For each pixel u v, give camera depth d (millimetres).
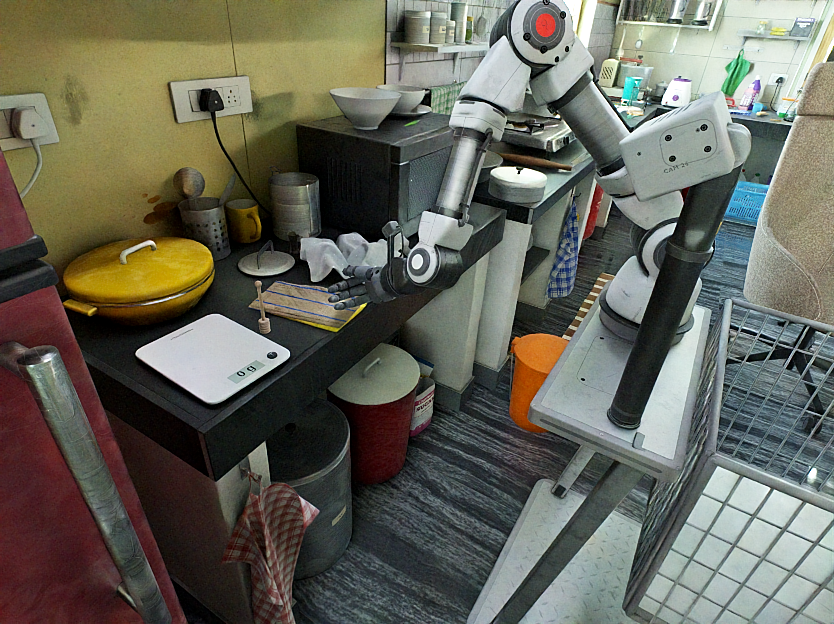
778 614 828
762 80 4034
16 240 318
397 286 793
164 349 839
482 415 1933
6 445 352
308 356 875
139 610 450
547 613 1157
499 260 1796
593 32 3809
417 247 764
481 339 2001
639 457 669
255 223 1214
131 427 909
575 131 783
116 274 885
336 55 1462
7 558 379
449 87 1971
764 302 2001
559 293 2424
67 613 444
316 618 1258
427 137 1249
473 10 2074
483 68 703
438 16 1674
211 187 1226
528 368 1716
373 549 1427
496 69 700
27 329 340
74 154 935
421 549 1436
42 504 390
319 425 1274
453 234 747
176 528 1041
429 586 1345
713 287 3020
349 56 1512
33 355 303
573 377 800
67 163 929
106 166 993
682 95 3841
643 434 697
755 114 3865
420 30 1617
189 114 1104
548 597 1189
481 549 1447
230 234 1307
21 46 815
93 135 953
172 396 767
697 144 465
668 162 484
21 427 358
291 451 1195
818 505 570
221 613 1156
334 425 1278
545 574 895
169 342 856
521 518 1374
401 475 1661
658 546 731
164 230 1150
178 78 1065
